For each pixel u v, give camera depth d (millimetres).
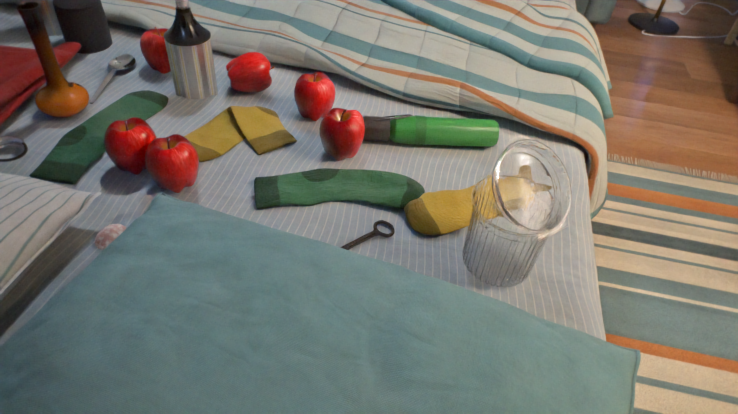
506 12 1306
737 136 2116
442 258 740
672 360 1295
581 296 703
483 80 1074
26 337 494
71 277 667
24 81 914
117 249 588
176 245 584
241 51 1102
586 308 688
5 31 1134
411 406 448
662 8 2848
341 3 1315
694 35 2860
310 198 801
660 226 1663
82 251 700
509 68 1122
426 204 785
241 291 526
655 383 1244
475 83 1060
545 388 481
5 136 827
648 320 1381
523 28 1250
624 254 1558
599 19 2664
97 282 536
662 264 1539
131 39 1151
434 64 1110
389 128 903
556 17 1292
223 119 934
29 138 868
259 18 1200
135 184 805
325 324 496
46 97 882
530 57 1122
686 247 1600
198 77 965
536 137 985
